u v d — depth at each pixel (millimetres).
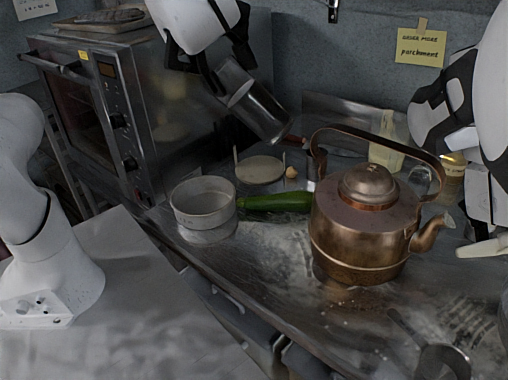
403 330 527
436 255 706
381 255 594
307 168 939
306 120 1261
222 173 1019
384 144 563
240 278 703
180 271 973
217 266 734
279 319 622
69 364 544
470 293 620
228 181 893
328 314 619
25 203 483
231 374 521
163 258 732
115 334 589
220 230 823
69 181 1590
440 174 519
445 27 861
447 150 443
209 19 417
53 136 1459
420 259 702
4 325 599
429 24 886
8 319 610
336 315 616
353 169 627
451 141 425
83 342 578
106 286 679
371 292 649
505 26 101
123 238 790
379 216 592
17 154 457
